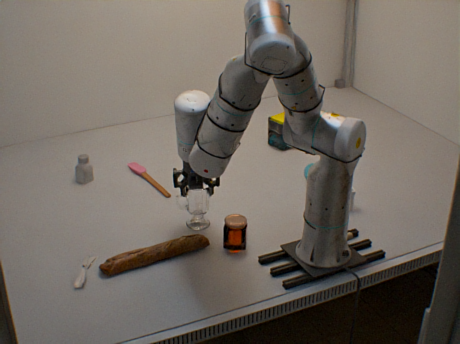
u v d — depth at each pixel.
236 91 1.587
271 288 1.891
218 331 1.777
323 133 1.789
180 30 2.840
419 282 3.263
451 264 0.942
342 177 1.829
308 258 1.949
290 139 1.852
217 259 2.014
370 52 3.152
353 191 2.239
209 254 2.037
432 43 2.766
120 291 1.864
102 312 1.779
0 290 1.458
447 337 0.984
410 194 2.378
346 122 1.777
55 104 2.717
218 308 1.809
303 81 1.656
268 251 2.055
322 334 2.926
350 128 1.761
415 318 3.016
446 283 0.958
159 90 2.912
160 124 2.890
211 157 1.744
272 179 2.465
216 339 2.892
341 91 3.277
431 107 2.857
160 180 2.446
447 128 2.794
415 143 2.761
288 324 2.987
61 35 2.609
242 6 2.927
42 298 1.821
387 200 2.339
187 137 1.891
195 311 1.796
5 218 2.190
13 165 2.534
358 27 3.191
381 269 1.979
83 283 1.891
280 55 1.487
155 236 2.119
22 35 2.534
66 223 2.174
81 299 1.826
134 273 1.942
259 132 2.829
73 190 2.369
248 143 2.732
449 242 0.938
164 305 1.815
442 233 2.149
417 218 2.232
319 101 1.741
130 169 2.518
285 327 2.969
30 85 2.633
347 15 3.181
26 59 2.581
